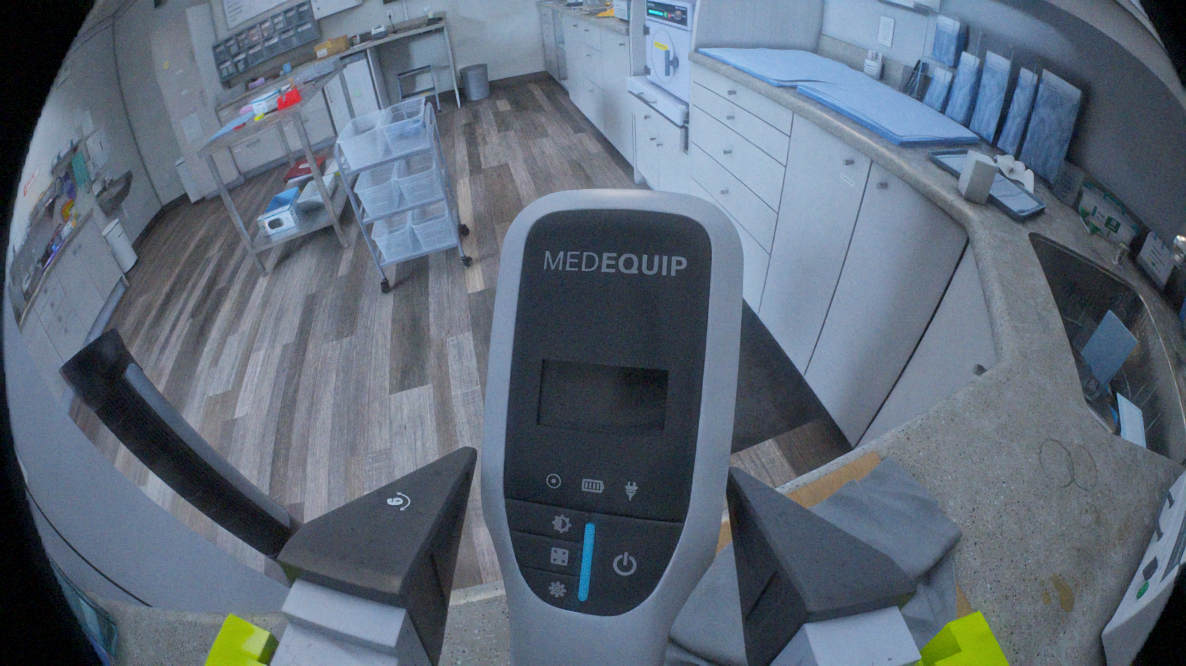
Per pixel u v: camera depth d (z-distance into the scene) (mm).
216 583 563
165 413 571
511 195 2557
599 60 2521
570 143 3067
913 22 1081
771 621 78
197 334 1870
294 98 1697
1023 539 261
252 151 3355
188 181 3229
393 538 73
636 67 2079
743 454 1347
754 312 1784
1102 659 125
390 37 3249
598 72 2613
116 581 279
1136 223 552
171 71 2276
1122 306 535
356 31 3407
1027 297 479
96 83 1643
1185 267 394
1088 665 134
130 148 2670
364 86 3472
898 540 277
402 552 70
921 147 845
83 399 369
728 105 1384
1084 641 159
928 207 763
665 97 1806
